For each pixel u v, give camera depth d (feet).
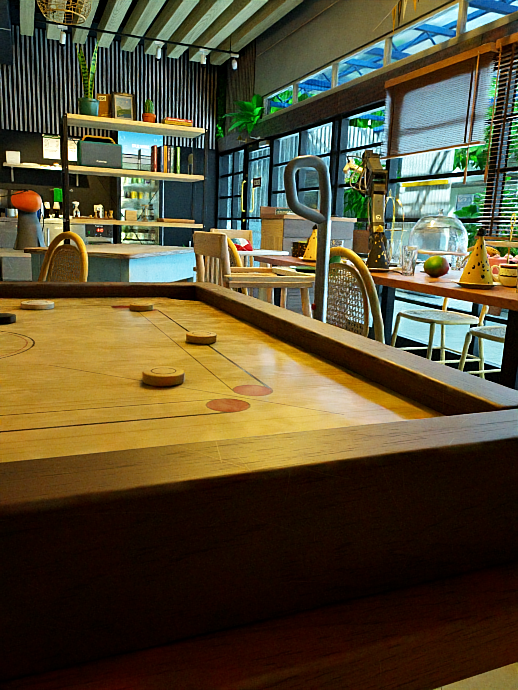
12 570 0.647
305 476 0.772
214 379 1.433
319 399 1.303
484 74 11.431
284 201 30.067
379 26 15.191
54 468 0.730
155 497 0.695
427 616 0.830
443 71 12.460
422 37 20.214
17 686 0.674
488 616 0.840
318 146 30.105
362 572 0.846
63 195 13.628
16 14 22.515
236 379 1.442
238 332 2.083
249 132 23.683
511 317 5.435
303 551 0.796
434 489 0.866
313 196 30.463
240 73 24.646
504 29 11.092
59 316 2.254
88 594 0.688
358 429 0.924
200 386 1.365
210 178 27.975
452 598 0.873
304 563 0.801
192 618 0.751
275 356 1.720
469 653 0.836
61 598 0.676
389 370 1.414
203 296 2.887
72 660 0.698
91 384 1.342
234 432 1.071
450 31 19.034
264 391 1.347
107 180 26.208
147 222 13.490
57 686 0.676
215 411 1.187
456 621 0.823
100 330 2.004
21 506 0.639
